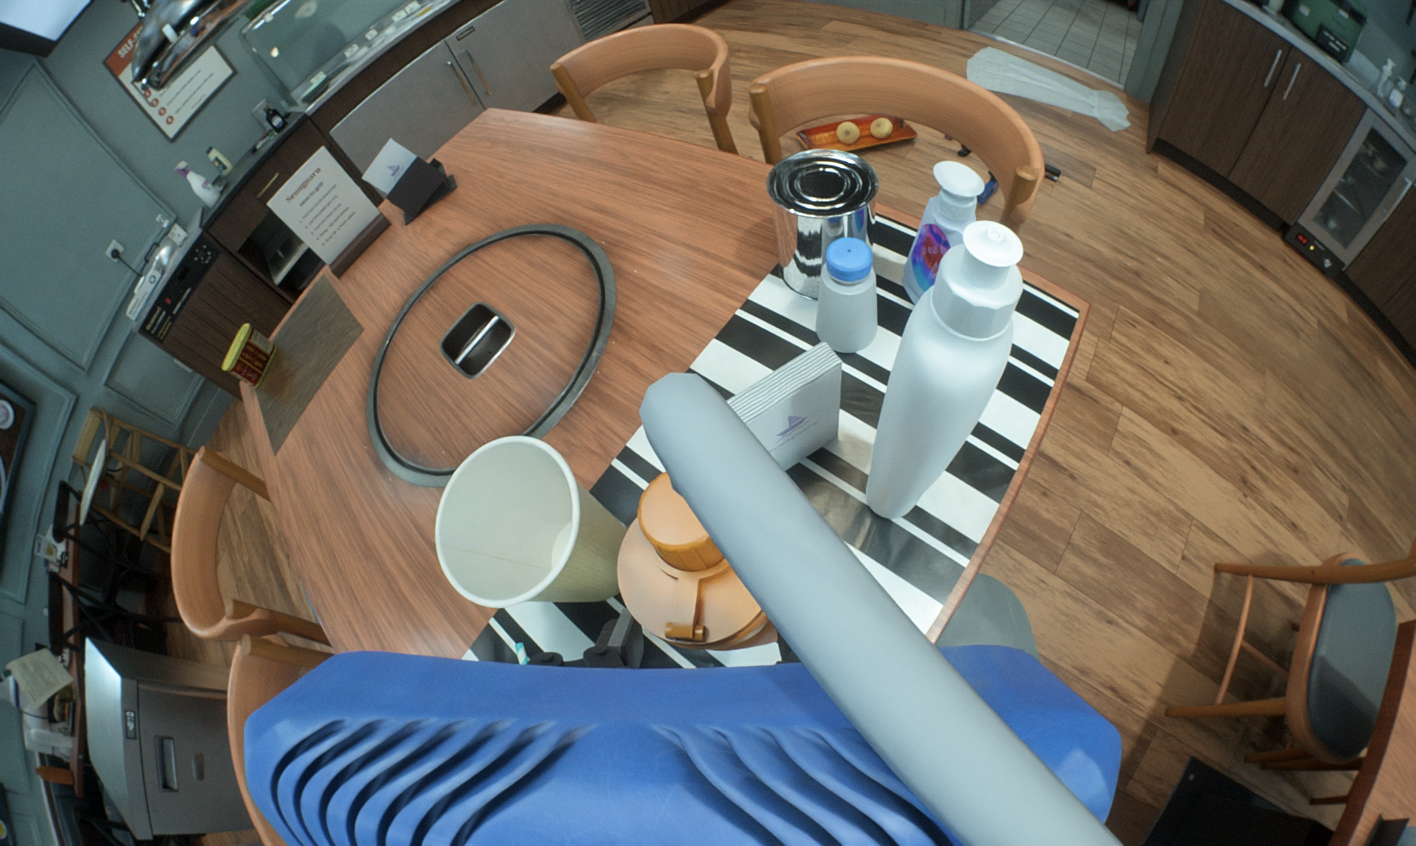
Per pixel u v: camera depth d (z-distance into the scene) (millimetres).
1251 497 860
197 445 1829
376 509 499
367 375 599
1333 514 721
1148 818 625
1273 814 328
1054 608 926
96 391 1123
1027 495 1048
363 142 1517
